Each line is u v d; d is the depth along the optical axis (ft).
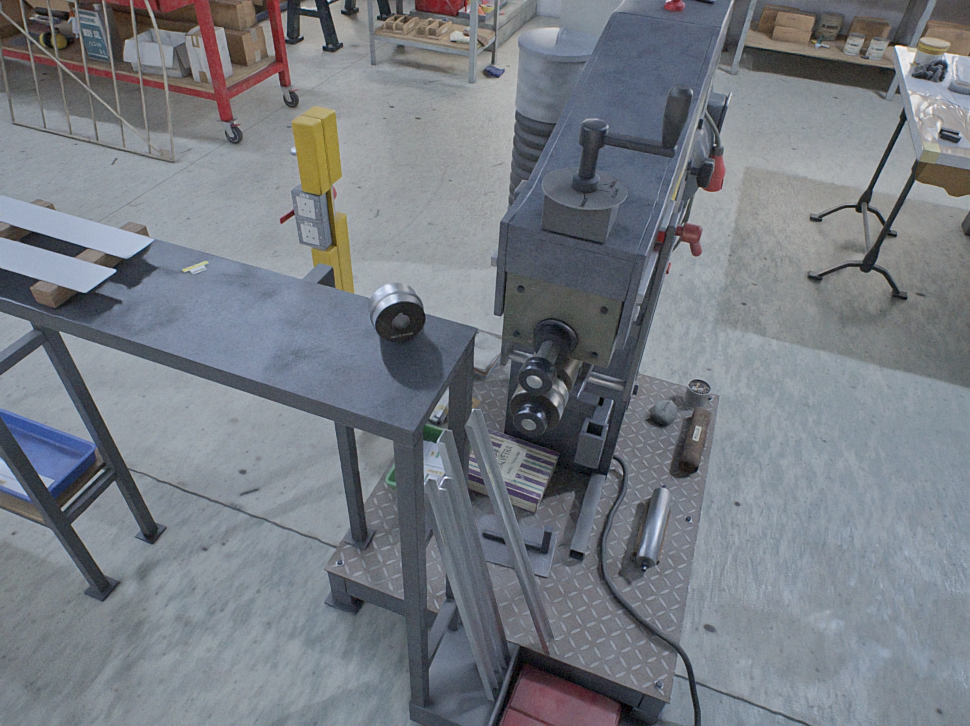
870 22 15.515
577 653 4.998
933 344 8.774
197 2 10.554
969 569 6.293
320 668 5.346
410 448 2.775
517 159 8.670
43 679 5.187
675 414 6.771
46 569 5.863
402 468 2.888
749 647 5.636
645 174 2.884
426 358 3.002
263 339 3.046
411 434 2.711
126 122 11.414
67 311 3.128
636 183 2.855
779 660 5.566
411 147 12.373
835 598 6.008
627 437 6.615
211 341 3.020
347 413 2.777
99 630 5.489
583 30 8.423
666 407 6.782
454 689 4.778
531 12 18.583
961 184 7.477
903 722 5.247
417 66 15.526
